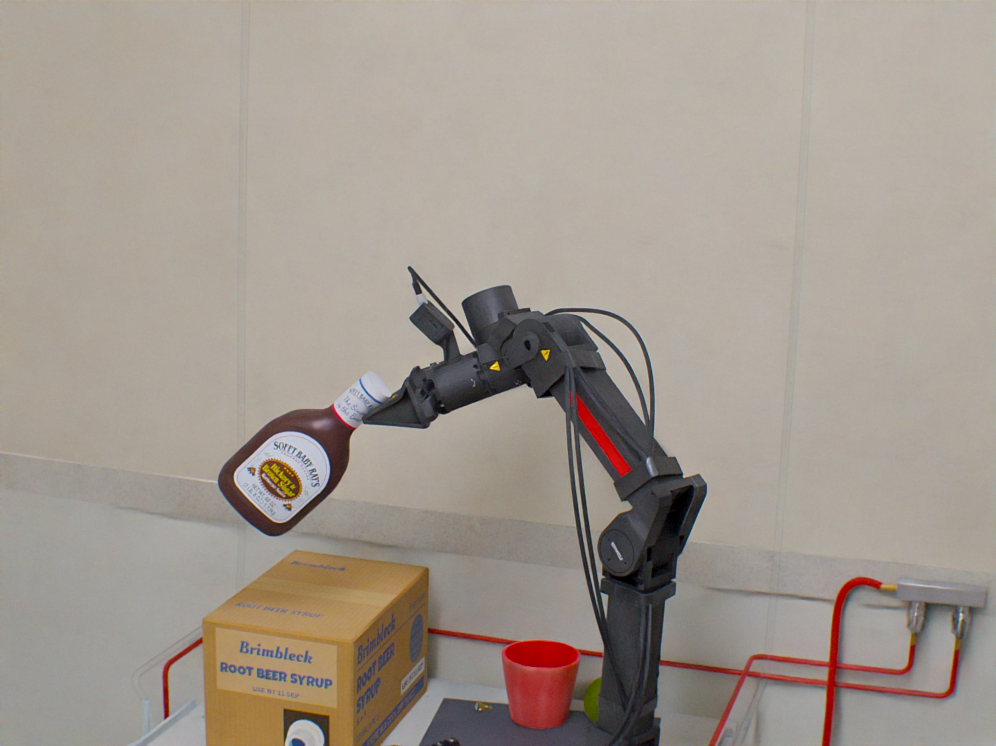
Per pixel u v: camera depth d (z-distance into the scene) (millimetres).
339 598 2072
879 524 2092
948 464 2050
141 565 2445
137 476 2411
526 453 2223
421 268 2222
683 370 2136
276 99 2243
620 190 2119
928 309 2025
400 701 2132
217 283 2320
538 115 2135
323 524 2328
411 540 2290
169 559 2428
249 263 2299
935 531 2070
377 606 2049
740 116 2055
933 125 1982
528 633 2269
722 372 2121
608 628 1779
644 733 1795
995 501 2039
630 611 1753
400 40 2174
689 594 2187
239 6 2236
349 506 2311
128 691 2496
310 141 2239
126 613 2470
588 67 2103
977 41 1947
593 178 2128
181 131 2296
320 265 2267
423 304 1855
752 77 2041
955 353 2024
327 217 2251
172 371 2368
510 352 1821
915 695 2100
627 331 2150
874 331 2051
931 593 2055
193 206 2311
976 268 1997
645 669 1711
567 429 1713
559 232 2154
